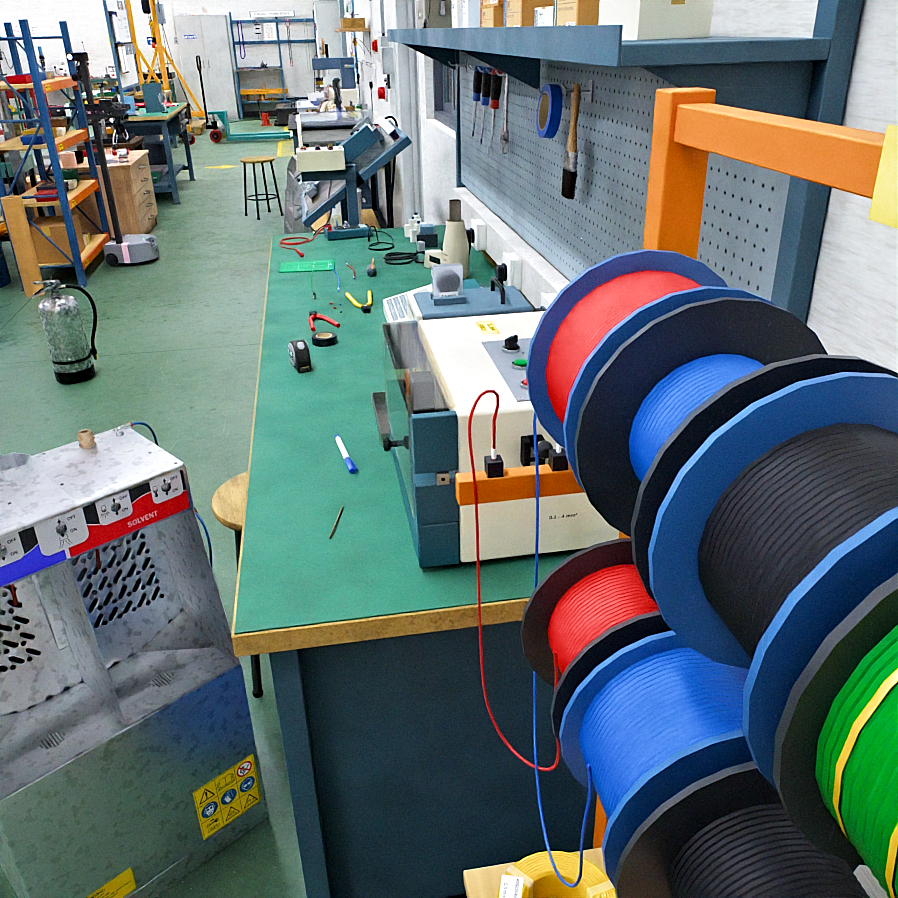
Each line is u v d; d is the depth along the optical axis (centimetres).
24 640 150.5
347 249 295.2
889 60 85.2
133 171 644.1
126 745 144.4
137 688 154.7
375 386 181.6
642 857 61.4
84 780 140.5
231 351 435.7
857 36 89.7
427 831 143.2
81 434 149.3
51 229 544.5
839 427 46.7
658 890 63.6
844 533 39.8
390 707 129.2
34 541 129.5
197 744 156.1
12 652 149.3
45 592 149.5
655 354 59.5
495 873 107.1
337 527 130.5
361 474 145.8
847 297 95.7
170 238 680.0
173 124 873.4
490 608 112.9
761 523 44.3
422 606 112.2
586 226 177.3
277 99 1625.9
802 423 46.4
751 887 56.3
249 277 566.2
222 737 160.1
